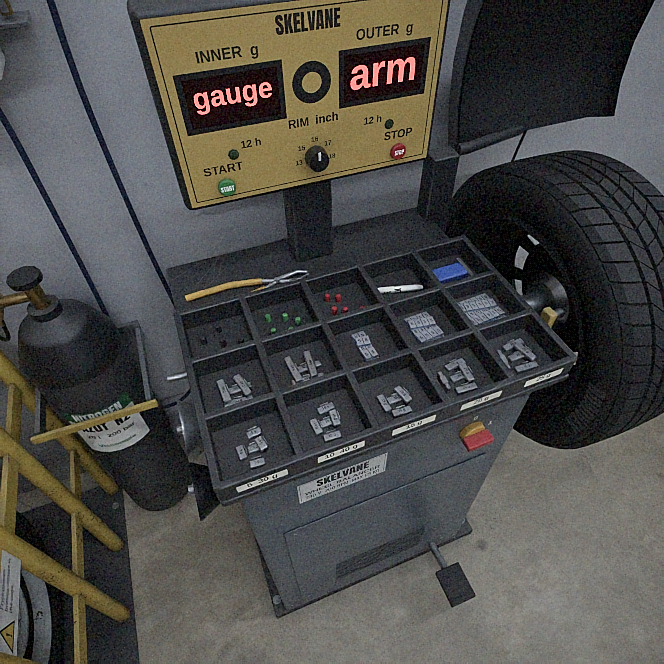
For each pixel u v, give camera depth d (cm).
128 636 129.9
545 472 160.6
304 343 81.6
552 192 82.3
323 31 64.3
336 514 90.4
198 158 70.2
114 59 82.1
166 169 99.0
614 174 84.0
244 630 131.0
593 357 82.9
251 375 77.8
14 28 74.4
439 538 135.1
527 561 142.1
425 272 88.7
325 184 85.2
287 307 88.0
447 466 95.6
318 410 72.5
